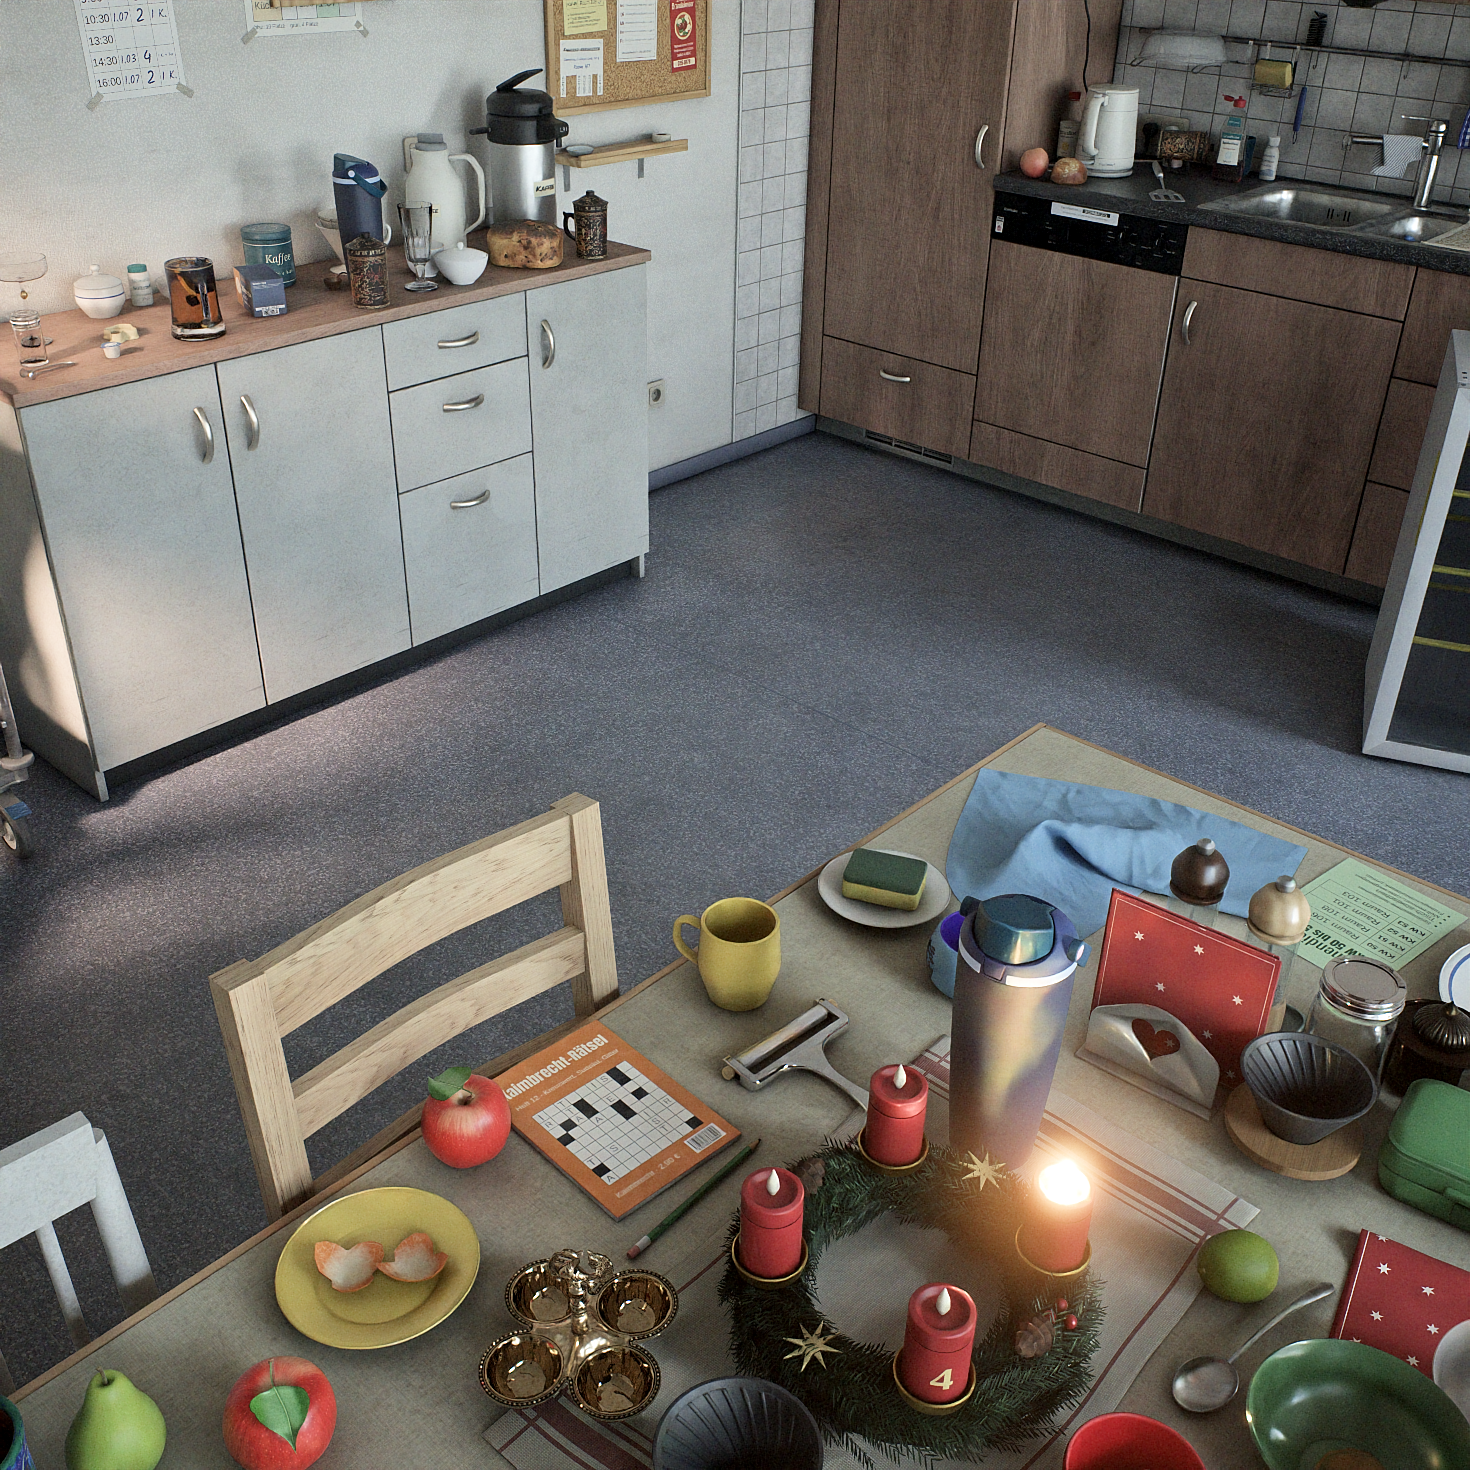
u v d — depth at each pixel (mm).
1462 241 3710
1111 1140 1413
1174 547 4463
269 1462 1077
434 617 3675
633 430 3952
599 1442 1140
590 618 3988
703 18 4232
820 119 4669
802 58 4581
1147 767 1986
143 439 2959
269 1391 1089
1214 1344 1227
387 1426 1150
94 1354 1198
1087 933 1681
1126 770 1978
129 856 3037
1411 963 1649
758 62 4451
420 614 3639
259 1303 1242
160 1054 2554
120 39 3112
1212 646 3921
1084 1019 1561
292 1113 1333
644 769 3355
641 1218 1326
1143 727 3557
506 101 3593
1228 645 3927
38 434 2803
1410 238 3734
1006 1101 1321
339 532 3380
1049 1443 1146
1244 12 4271
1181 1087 1459
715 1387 1085
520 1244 1299
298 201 3534
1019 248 4366
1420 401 3766
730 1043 1519
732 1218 1325
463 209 3632
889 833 1843
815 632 3944
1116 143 4262
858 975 1613
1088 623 4021
